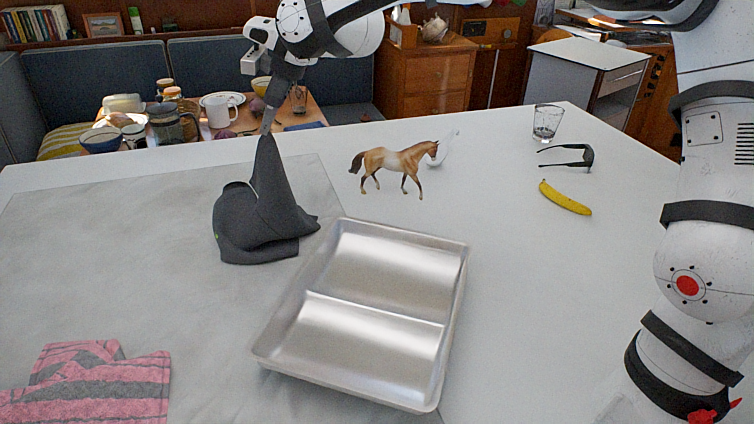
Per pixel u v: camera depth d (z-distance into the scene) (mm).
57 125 2197
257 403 660
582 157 1339
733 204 400
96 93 2180
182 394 668
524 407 665
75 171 1209
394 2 549
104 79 2156
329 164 1271
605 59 2061
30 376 669
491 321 804
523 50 3098
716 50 404
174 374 697
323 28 581
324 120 1778
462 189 1176
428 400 655
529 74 2245
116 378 631
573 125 1544
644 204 1137
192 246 957
